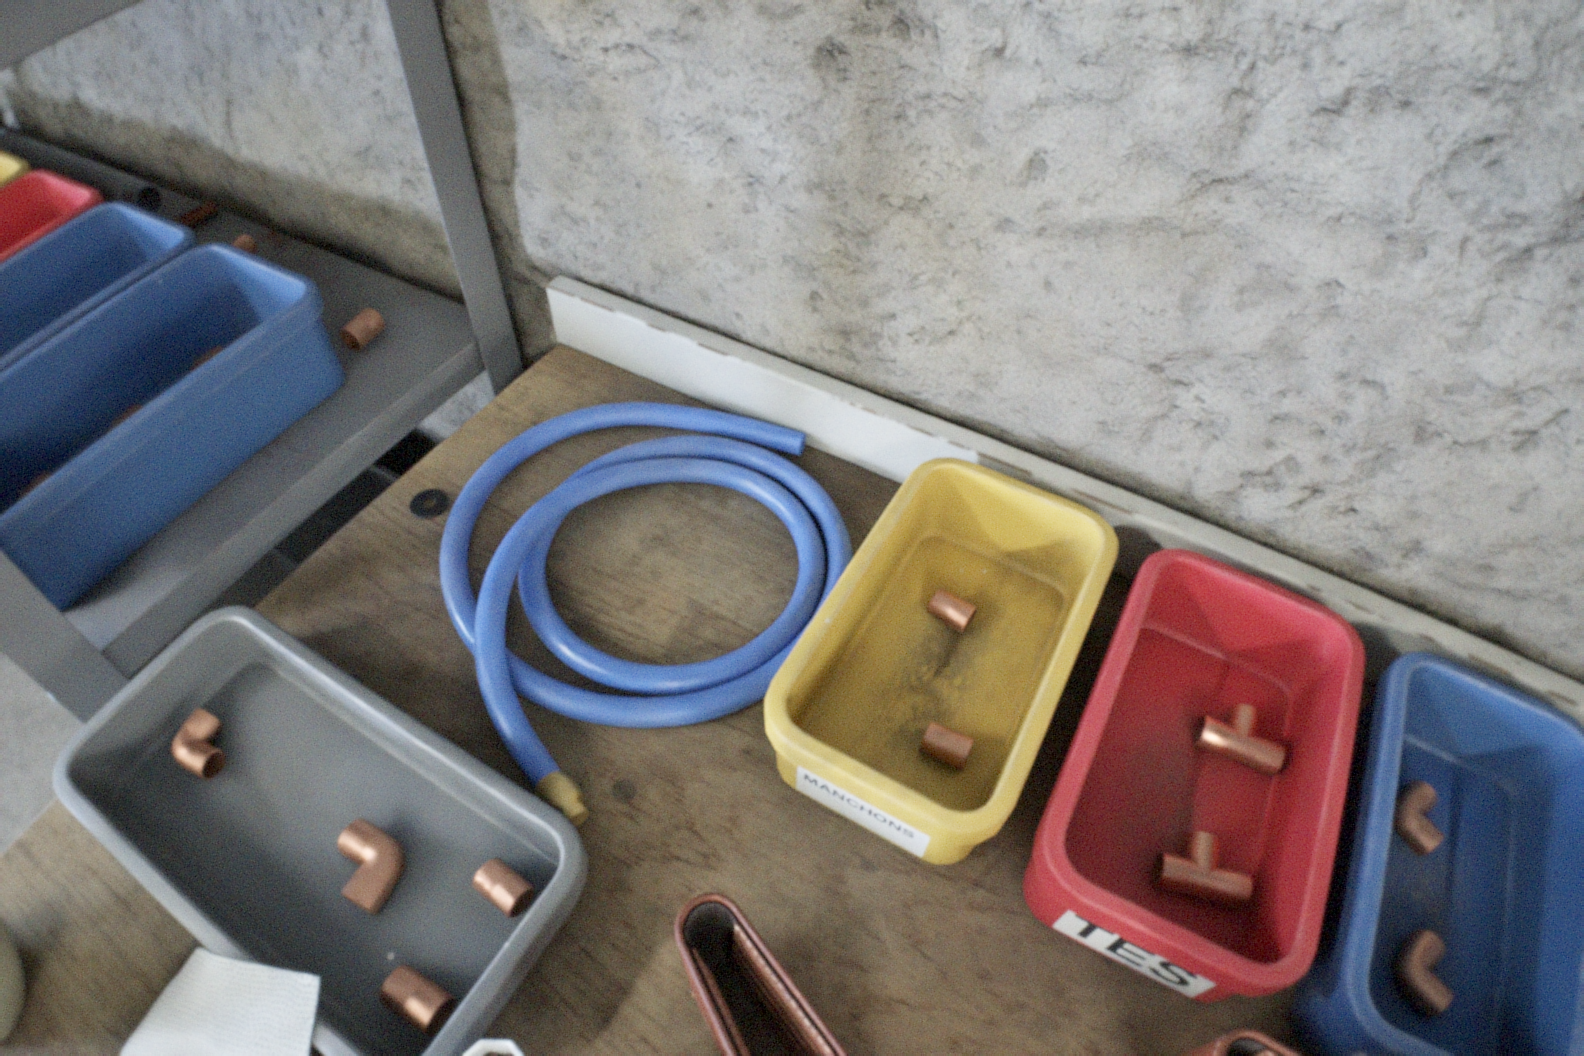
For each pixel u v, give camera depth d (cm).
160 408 47.5
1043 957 36.0
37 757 127.8
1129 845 38.8
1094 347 43.3
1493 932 35.7
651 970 35.5
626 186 52.2
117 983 33.7
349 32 54.2
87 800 35.1
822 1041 26.2
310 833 38.3
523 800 36.1
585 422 55.2
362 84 57.5
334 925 35.7
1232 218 36.1
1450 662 38.8
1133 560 48.1
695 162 48.4
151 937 35.1
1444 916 36.3
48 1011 32.5
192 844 37.6
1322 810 34.2
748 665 43.7
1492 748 39.9
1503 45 25.5
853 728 42.5
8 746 128.6
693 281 54.5
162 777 39.7
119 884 36.5
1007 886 38.0
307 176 68.1
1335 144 31.5
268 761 40.5
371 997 33.9
